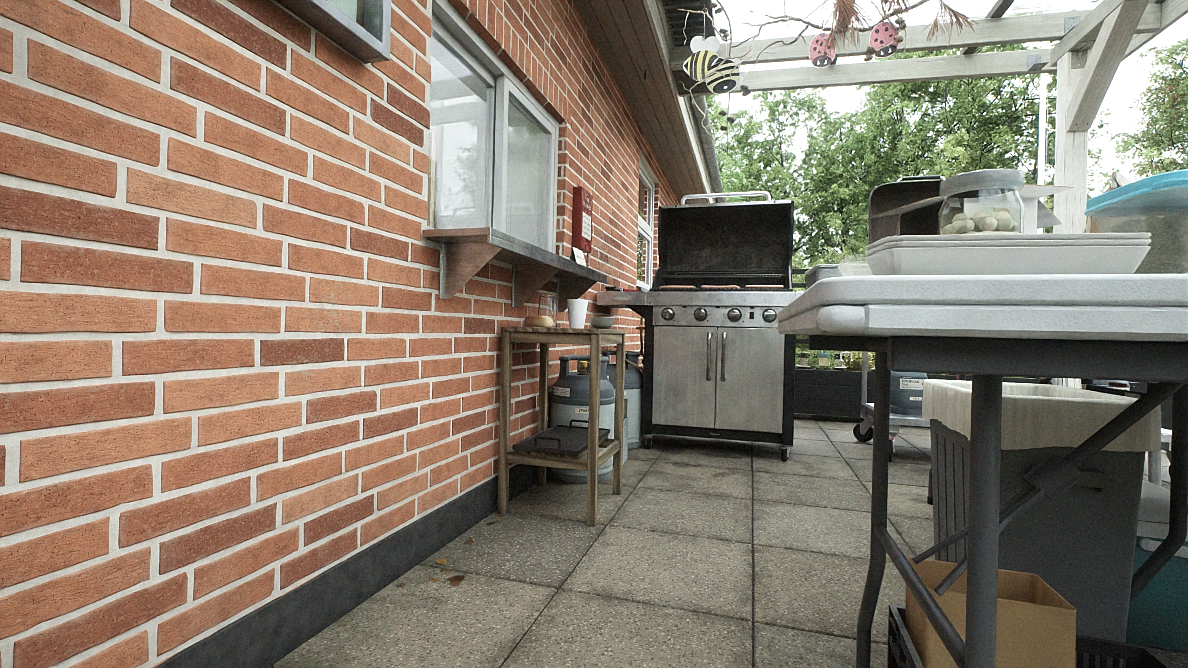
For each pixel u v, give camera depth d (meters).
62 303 0.748
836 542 1.809
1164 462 3.154
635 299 3.154
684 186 6.076
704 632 1.245
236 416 1.005
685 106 4.091
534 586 1.448
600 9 2.778
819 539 1.832
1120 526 0.999
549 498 2.207
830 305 0.433
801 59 3.084
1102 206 0.573
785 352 2.947
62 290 0.750
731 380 3.021
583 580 1.490
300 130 1.133
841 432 3.888
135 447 0.841
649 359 3.164
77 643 0.774
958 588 1.006
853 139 19.575
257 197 1.041
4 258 0.689
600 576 1.517
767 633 1.247
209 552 0.962
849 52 2.986
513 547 1.704
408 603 1.343
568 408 2.424
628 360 3.126
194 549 0.936
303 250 1.147
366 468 1.357
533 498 2.202
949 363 0.428
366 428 1.348
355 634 1.203
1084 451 0.670
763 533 1.875
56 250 0.741
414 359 1.540
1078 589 1.021
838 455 3.132
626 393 3.147
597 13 2.824
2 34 0.683
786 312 0.817
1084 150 2.644
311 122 1.163
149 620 0.870
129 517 0.836
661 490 2.355
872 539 0.933
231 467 1.000
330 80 1.209
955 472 1.208
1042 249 0.440
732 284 3.534
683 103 3.975
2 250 0.687
